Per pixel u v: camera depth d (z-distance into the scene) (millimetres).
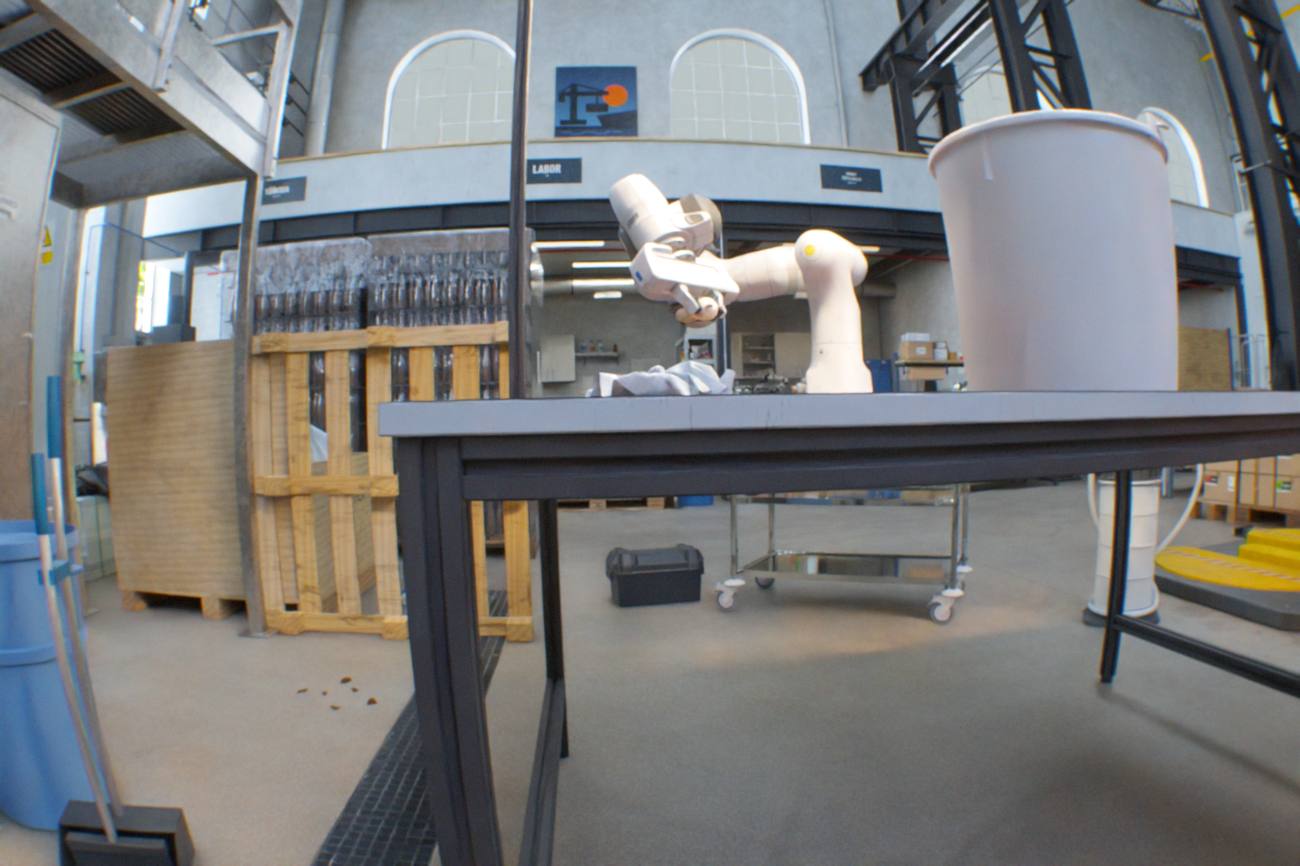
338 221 9054
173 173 2563
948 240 781
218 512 2741
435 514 469
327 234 8975
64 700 1027
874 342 13264
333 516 2747
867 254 10193
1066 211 620
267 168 2633
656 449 470
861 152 9596
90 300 6565
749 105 13426
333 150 12430
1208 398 496
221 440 2744
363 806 1380
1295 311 4047
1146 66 14000
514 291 956
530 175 9218
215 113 2134
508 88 13061
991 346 707
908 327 12010
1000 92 13936
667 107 12954
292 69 12332
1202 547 3388
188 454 2729
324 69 11912
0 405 1297
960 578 3084
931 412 474
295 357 2721
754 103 13454
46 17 1097
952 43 11102
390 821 1327
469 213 9205
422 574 459
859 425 471
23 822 886
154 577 2708
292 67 12331
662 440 471
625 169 9324
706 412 463
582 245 10336
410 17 12535
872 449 482
